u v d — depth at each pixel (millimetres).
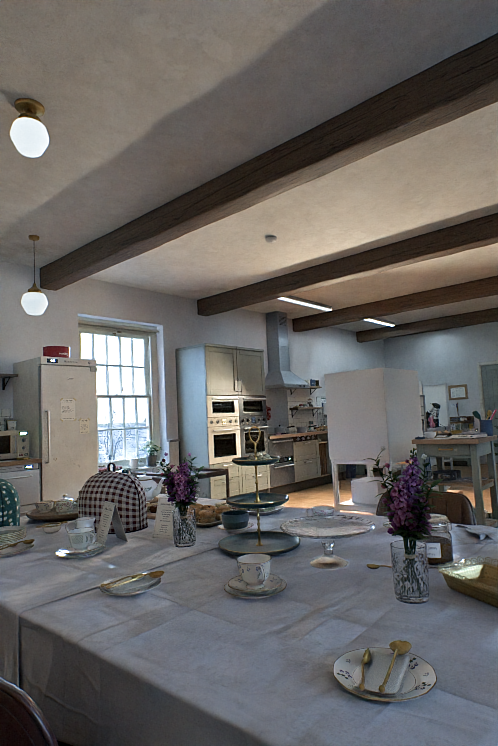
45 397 4654
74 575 1405
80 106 2707
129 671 853
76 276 5032
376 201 4119
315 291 7020
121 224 4330
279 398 8398
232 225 4477
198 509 2042
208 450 6251
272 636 951
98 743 911
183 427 6582
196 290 6646
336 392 5151
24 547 1716
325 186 3802
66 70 2428
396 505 1087
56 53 2315
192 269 5717
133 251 4379
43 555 1645
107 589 1231
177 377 6701
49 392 4688
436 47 2398
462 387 10397
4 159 3198
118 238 4393
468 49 2408
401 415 5026
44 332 5373
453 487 7250
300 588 1208
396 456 4847
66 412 4797
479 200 4202
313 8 2132
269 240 4795
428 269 6199
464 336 10421
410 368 11186
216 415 6398
